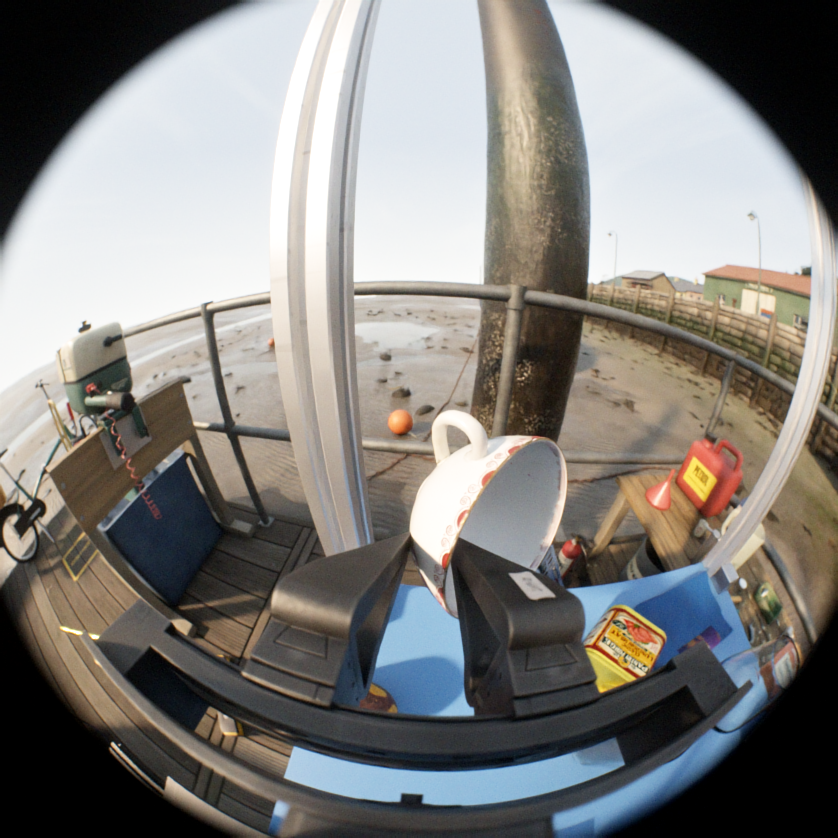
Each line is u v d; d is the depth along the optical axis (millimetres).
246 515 1232
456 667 213
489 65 390
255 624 729
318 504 205
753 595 222
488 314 950
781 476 127
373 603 63
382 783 83
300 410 166
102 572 574
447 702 174
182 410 809
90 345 345
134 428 568
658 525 573
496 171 669
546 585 59
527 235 706
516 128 518
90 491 364
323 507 206
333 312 141
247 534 1087
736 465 462
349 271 152
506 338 701
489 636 72
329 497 211
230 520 1103
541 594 54
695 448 636
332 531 223
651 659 133
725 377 619
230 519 1104
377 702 138
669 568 439
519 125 505
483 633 73
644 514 622
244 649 620
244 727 335
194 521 896
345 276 149
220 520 1090
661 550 494
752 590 239
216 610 729
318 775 80
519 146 554
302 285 138
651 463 815
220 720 302
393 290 665
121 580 611
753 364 455
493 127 579
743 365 510
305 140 92
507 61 330
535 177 592
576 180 570
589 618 244
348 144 105
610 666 145
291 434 176
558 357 869
